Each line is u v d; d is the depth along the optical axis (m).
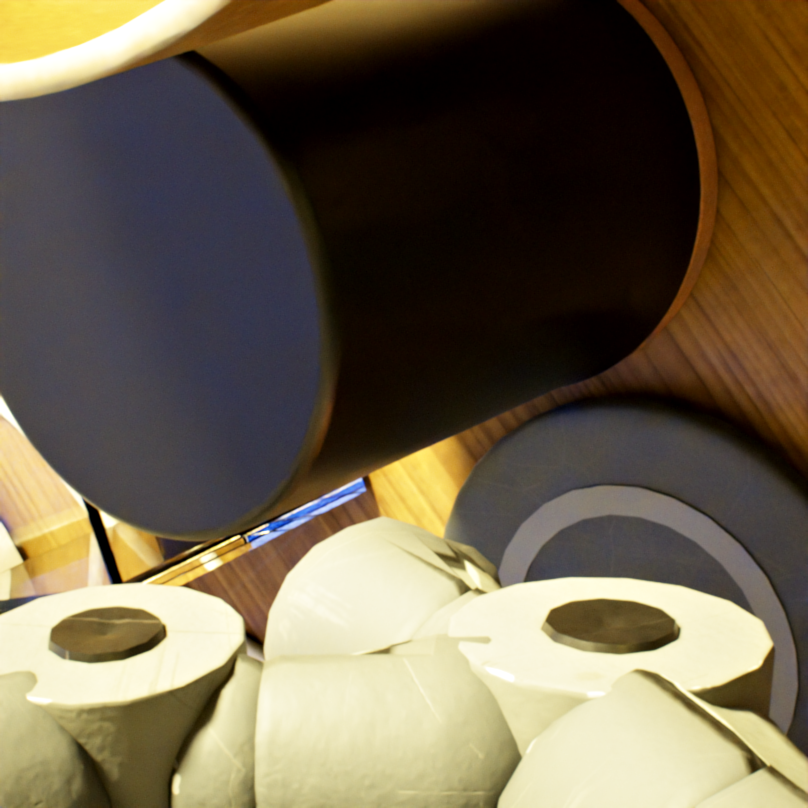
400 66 0.221
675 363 0.293
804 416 0.280
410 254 0.210
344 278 0.200
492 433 0.324
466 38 0.235
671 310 0.284
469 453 0.329
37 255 0.229
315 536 0.363
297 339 0.202
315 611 0.101
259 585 0.379
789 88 0.264
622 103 0.254
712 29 0.270
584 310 0.252
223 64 0.201
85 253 0.222
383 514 0.348
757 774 0.067
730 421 0.289
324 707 0.080
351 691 0.080
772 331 0.279
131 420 0.226
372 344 0.206
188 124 0.203
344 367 0.203
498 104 0.230
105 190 0.216
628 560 0.300
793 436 0.282
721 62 0.270
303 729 0.079
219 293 0.208
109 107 0.211
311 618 0.101
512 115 0.232
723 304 0.283
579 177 0.241
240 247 0.204
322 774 0.078
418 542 0.103
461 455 0.330
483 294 0.224
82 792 0.076
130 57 0.133
